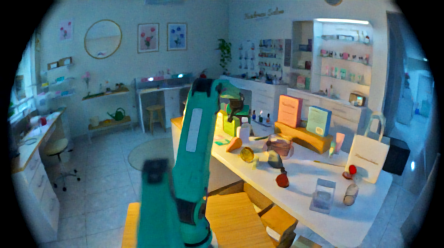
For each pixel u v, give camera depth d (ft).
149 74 11.299
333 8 6.407
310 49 7.846
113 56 9.548
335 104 7.002
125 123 11.442
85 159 7.730
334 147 3.295
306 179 2.789
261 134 4.434
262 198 5.218
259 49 11.223
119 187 6.162
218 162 5.789
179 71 12.373
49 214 3.312
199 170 1.650
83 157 7.886
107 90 9.740
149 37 10.346
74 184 5.888
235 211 2.682
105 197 5.556
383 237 3.660
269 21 9.887
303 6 7.700
